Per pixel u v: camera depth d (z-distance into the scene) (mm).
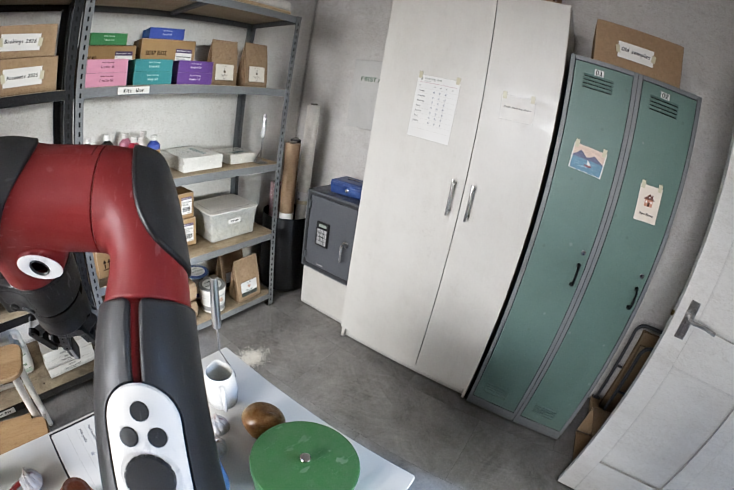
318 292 2383
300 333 2160
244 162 1936
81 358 1306
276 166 2022
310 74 2479
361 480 596
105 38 1113
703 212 1239
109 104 1402
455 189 1567
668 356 890
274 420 639
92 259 1218
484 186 1487
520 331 1526
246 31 1930
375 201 1823
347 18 2188
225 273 2224
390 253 1843
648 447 940
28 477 322
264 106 2315
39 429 789
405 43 1516
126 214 196
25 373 886
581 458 1153
